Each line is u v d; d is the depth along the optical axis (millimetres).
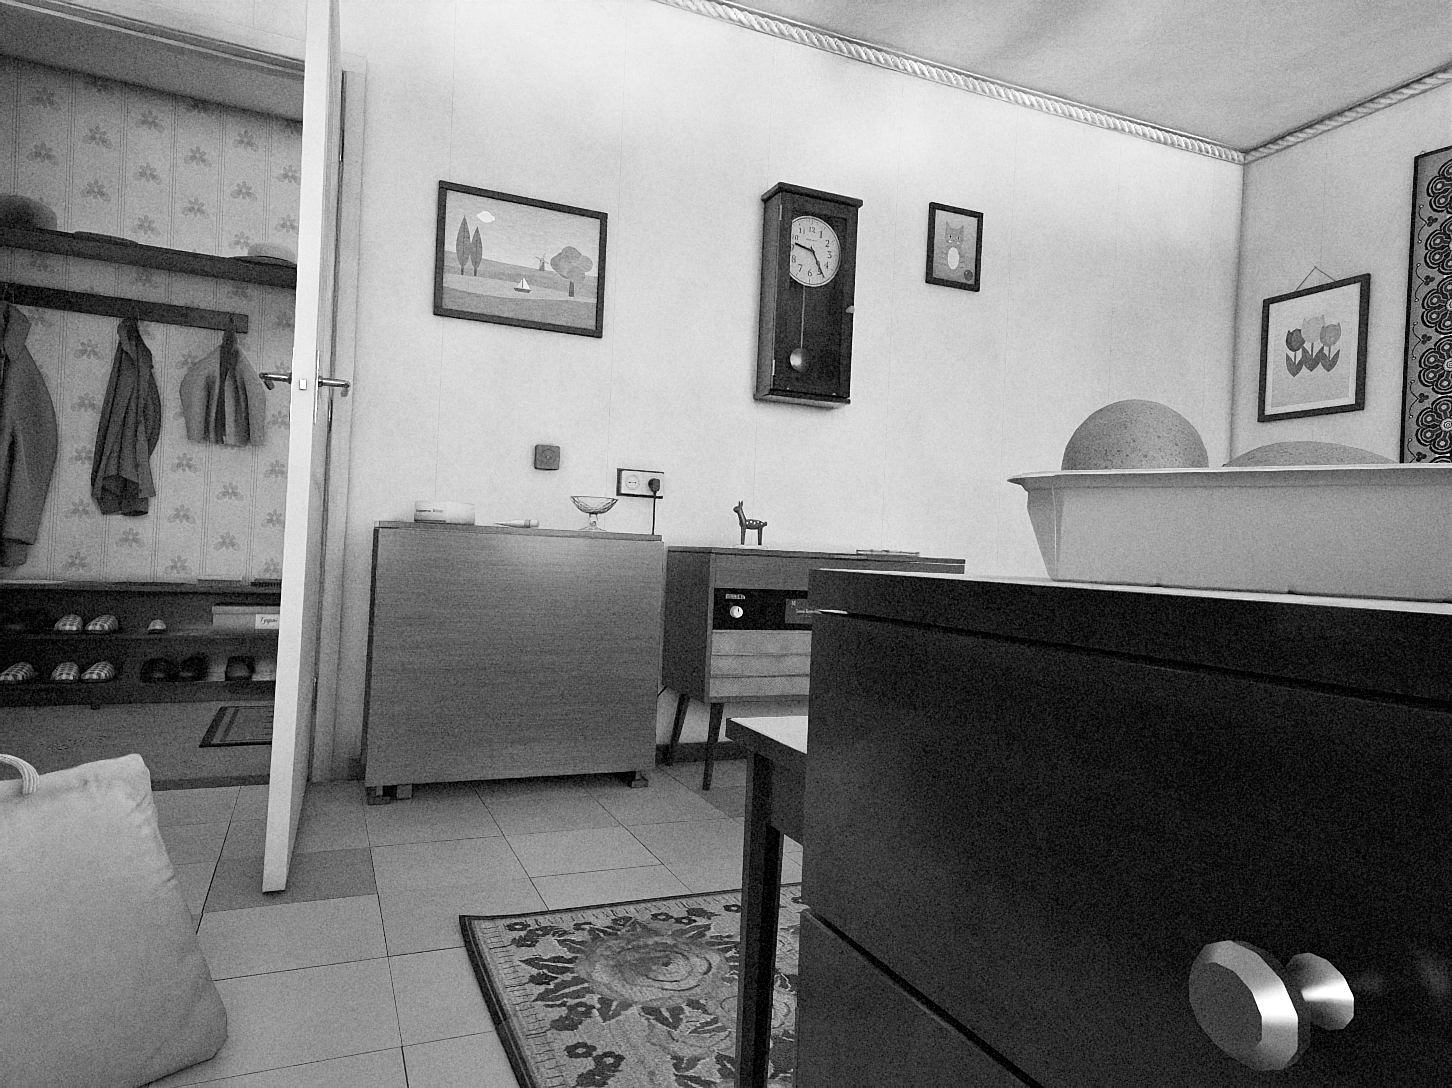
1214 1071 247
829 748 431
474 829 2311
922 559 3052
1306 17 3172
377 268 2770
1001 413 3669
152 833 1250
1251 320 4096
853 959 405
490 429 2896
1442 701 212
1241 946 214
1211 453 4111
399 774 2498
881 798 391
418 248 2815
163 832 2213
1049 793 303
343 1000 1448
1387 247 3608
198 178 4110
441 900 1853
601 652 2720
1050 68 3520
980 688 336
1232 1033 210
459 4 2864
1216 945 219
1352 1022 217
